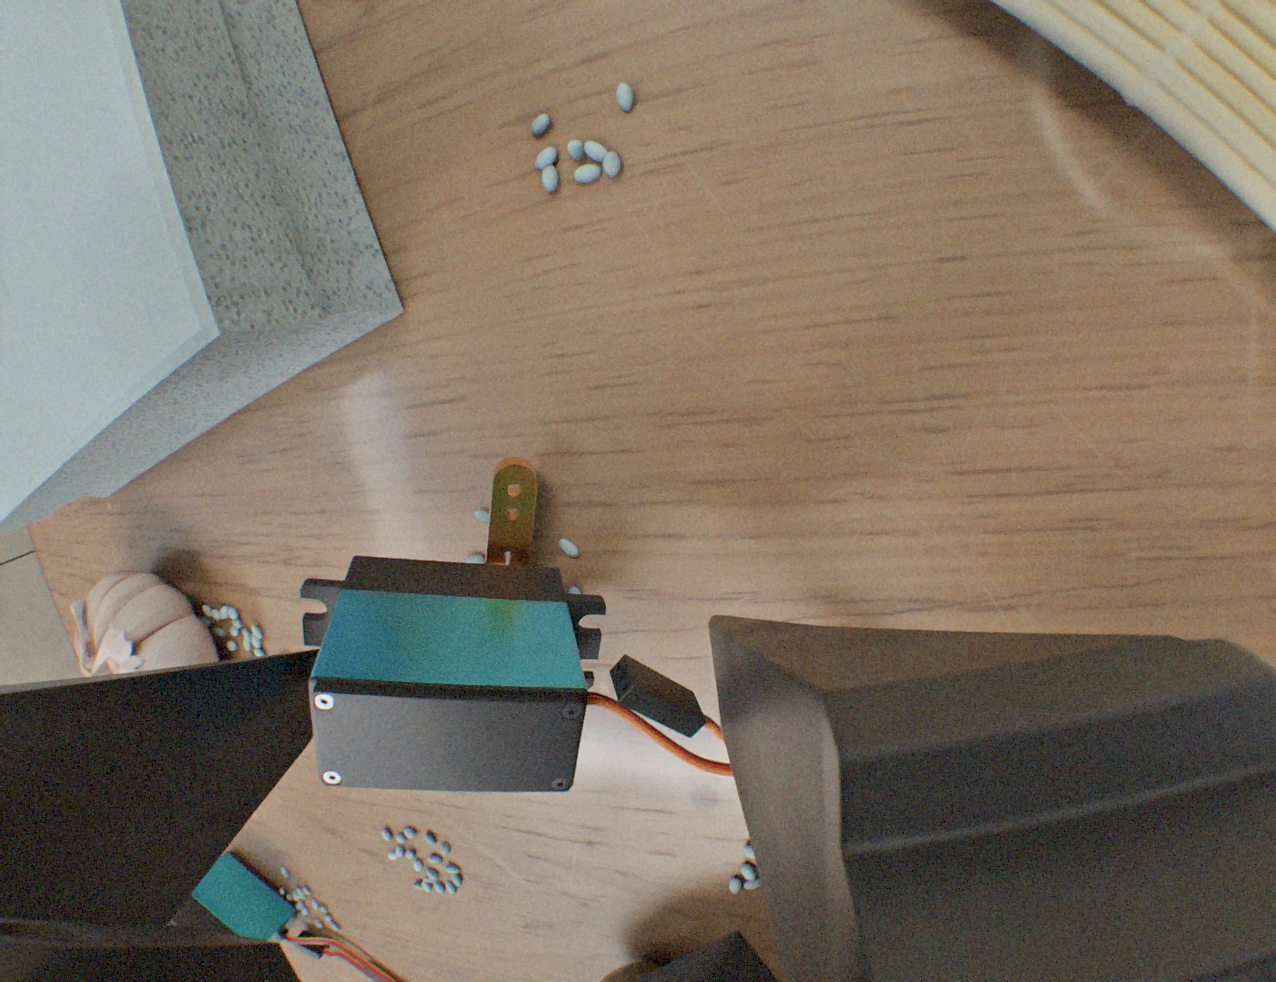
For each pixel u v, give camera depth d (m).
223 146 0.095
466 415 0.135
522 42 0.107
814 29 0.091
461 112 0.115
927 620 0.116
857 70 0.091
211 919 0.213
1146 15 0.066
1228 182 0.071
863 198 0.098
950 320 0.099
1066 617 0.106
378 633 0.099
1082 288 0.090
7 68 0.089
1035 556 0.105
